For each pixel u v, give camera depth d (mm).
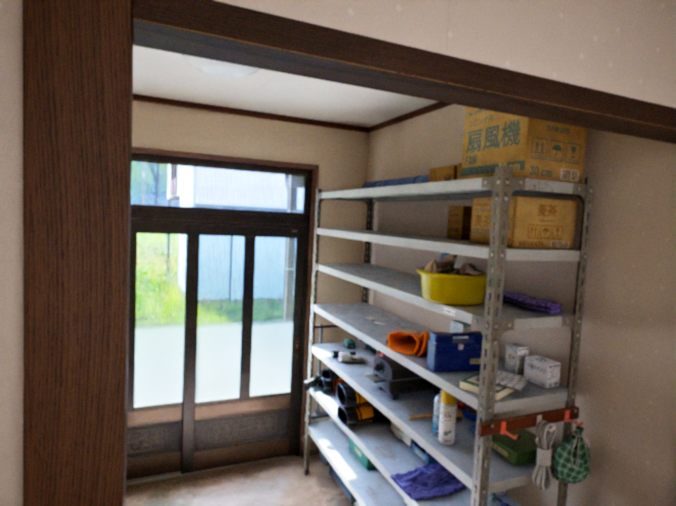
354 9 732
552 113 973
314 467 3370
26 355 574
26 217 561
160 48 697
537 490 1959
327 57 706
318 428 3215
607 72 978
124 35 587
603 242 1696
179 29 620
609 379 1665
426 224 2764
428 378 1879
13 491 599
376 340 2318
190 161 3017
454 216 2280
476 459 1597
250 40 657
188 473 3212
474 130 1835
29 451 584
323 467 3376
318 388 3186
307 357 3444
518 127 1618
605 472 1674
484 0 833
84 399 605
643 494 1548
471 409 2191
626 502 1601
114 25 581
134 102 2832
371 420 2655
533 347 1991
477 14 829
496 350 1556
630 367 1595
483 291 1810
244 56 713
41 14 550
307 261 3414
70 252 583
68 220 579
